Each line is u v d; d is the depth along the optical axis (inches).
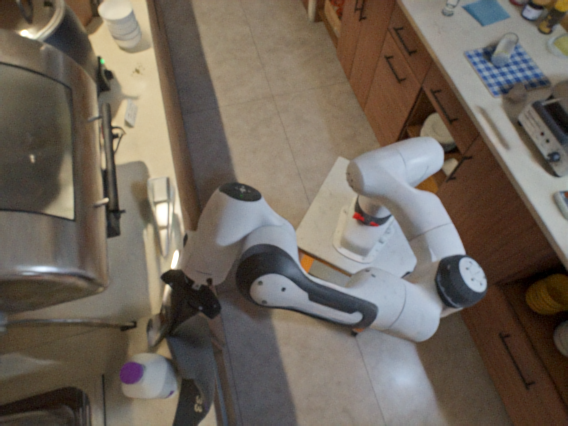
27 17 40.50
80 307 39.29
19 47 32.71
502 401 62.86
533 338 53.69
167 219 42.72
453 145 69.41
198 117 95.02
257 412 65.50
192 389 35.69
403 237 48.75
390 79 74.28
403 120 73.01
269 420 64.97
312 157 89.76
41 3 41.69
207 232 24.12
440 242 33.11
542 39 58.15
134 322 38.18
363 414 65.49
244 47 106.55
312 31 109.75
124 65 55.11
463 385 67.68
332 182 52.44
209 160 89.16
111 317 38.85
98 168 34.61
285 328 71.88
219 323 66.09
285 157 89.70
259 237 23.84
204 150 90.46
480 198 55.92
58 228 27.33
